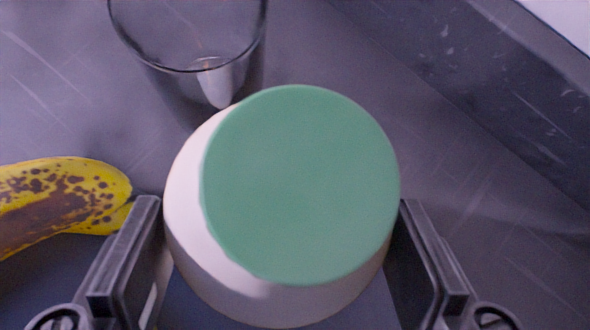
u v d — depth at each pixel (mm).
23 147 234
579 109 202
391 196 70
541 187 265
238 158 68
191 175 102
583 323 248
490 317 87
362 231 68
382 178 70
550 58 194
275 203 67
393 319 236
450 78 250
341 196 69
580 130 213
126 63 252
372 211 69
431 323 96
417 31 237
